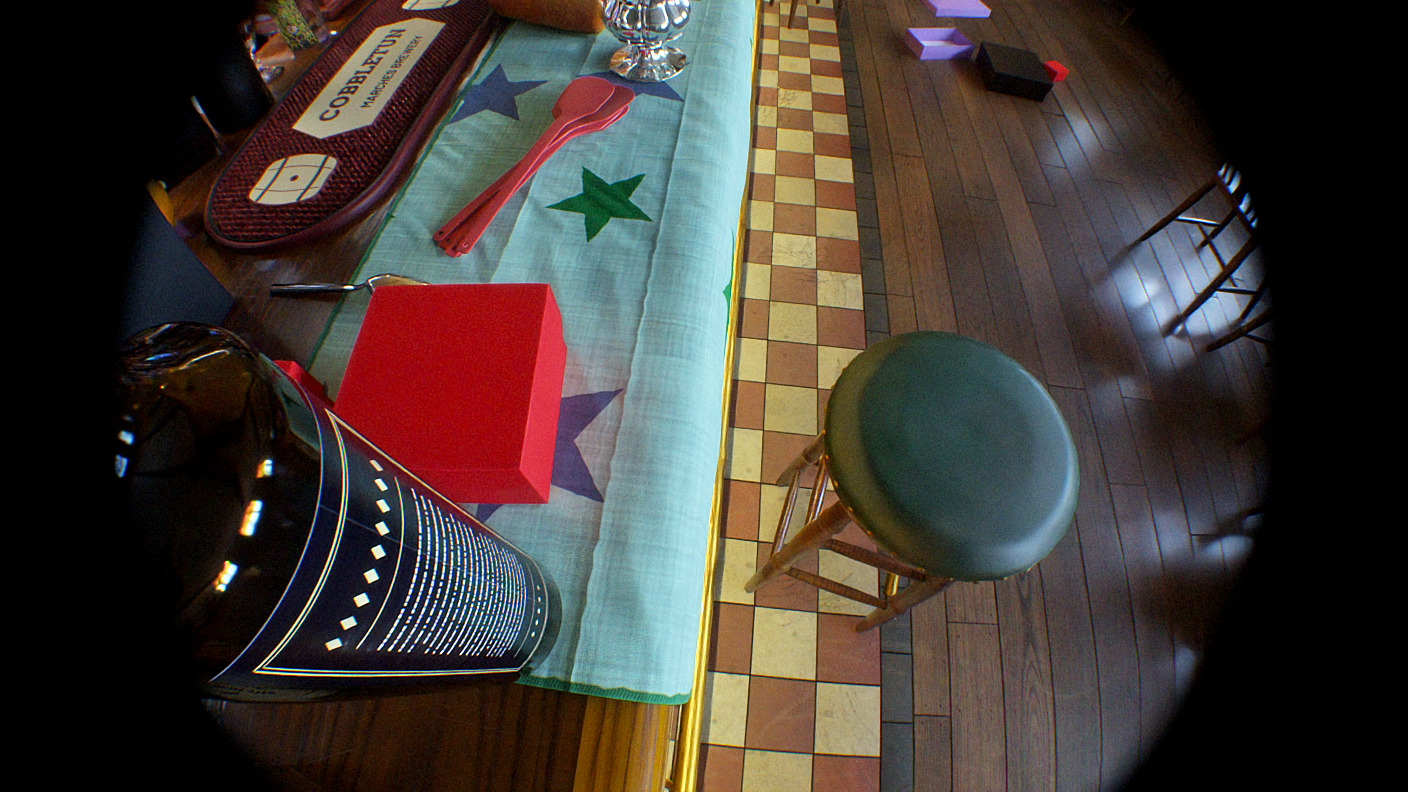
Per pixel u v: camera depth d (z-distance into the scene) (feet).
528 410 0.736
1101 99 7.745
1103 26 9.484
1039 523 1.773
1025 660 3.728
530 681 0.737
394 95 1.413
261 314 1.051
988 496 1.810
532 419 0.745
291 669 0.242
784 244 5.737
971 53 7.934
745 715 3.555
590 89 1.363
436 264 1.118
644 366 1.000
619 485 0.885
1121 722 3.454
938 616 3.899
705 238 1.174
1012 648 3.774
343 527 0.258
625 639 0.767
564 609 0.789
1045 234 5.991
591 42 1.584
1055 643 3.784
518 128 1.356
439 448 0.704
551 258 1.131
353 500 0.271
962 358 2.099
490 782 0.671
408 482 0.363
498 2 1.574
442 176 1.260
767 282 5.468
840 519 2.237
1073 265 5.760
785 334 5.150
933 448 1.899
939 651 3.772
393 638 0.322
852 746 3.457
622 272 1.116
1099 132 7.214
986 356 2.112
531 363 0.774
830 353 5.053
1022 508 1.794
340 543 0.255
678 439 0.933
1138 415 4.803
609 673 0.743
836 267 5.596
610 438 0.929
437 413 0.730
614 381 0.986
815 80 7.397
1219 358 5.196
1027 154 6.769
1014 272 5.657
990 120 7.123
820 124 6.849
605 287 1.095
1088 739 3.414
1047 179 6.522
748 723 3.529
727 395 4.085
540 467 0.776
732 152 1.365
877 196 6.173
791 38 8.011
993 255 5.771
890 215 6.019
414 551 0.335
